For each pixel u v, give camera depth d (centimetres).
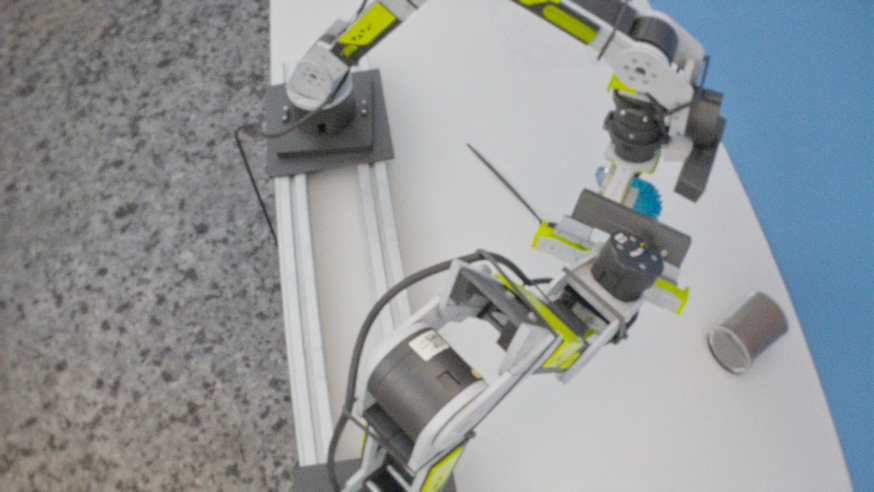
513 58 113.9
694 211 100.0
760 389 86.7
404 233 97.2
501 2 121.1
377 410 44.6
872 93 66.6
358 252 95.7
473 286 39.9
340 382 86.8
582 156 104.2
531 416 85.1
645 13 64.0
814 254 85.3
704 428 84.2
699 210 100.1
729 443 83.2
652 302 75.4
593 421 84.8
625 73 64.5
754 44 90.1
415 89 110.1
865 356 75.8
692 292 93.5
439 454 43.8
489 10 119.9
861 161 71.5
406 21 118.1
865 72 67.0
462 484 80.9
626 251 62.3
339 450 82.6
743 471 81.4
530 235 97.4
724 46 98.9
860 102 69.3
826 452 82.2
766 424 84.3
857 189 73.3
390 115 107.4
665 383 87.2
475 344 89.6
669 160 74.8
